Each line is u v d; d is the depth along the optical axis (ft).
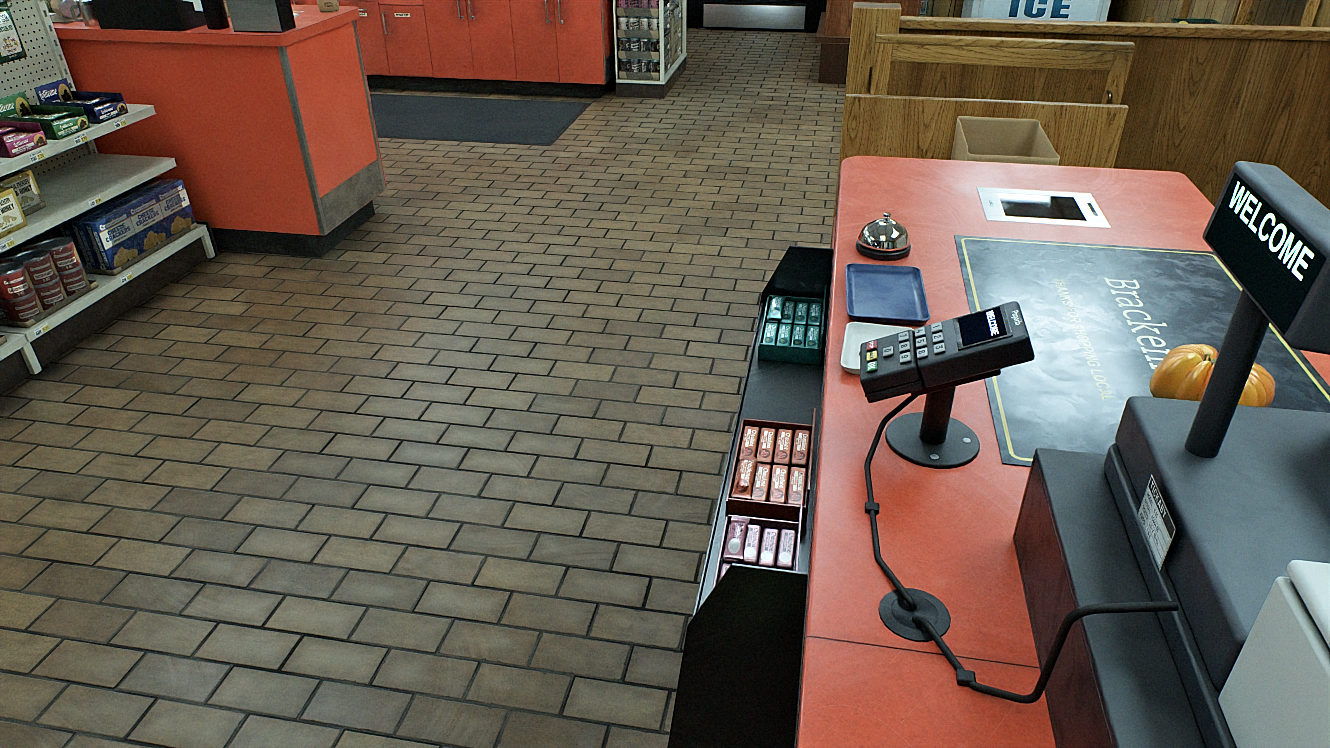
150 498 7.639
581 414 8.690
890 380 2.930
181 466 8.020
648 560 6.956
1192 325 3.881
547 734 5.627
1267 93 9.126
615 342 9.898
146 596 6.662
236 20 10.417
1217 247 2.063
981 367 2.844
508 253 11.984
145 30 10.621
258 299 10.858
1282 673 1.504
